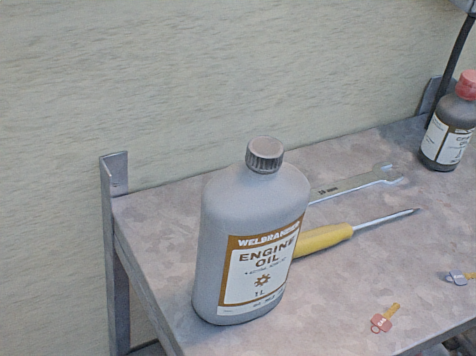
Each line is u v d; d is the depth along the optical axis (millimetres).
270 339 653
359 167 877
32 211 739
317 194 819
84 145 710
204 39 693
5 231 739
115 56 651
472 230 810
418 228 801
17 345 896
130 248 722
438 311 706
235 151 845
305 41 771
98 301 920
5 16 566
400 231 793
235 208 545
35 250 785
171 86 715
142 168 780
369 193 839
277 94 811
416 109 991
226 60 729
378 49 849
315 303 694
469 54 961
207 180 821
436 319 698
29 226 752
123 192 782
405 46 873
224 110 783
